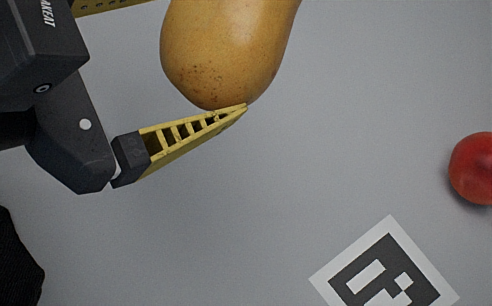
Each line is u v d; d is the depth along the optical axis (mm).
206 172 688
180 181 686
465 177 653
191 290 663
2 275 656
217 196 683
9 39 327
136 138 432
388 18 727
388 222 681
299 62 715
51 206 678
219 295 663
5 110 358
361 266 671
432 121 704
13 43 326
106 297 660
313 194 686
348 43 720
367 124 702
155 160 432
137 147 431
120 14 722
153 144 445
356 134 700
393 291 667
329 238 677
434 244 678
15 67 326
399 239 678
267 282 666
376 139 699
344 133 700
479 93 712
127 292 662
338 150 696
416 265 673
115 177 440
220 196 683
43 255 668
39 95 358
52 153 421
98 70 708
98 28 718
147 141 450
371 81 712
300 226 679
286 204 683
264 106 704
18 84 338
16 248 662
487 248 678
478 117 706
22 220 674
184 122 450
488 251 677
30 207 677
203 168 689
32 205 678
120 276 665
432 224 682
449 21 728
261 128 699
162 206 680
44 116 413
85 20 720
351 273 670
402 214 683
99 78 707
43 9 337
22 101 357
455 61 718
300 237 676
